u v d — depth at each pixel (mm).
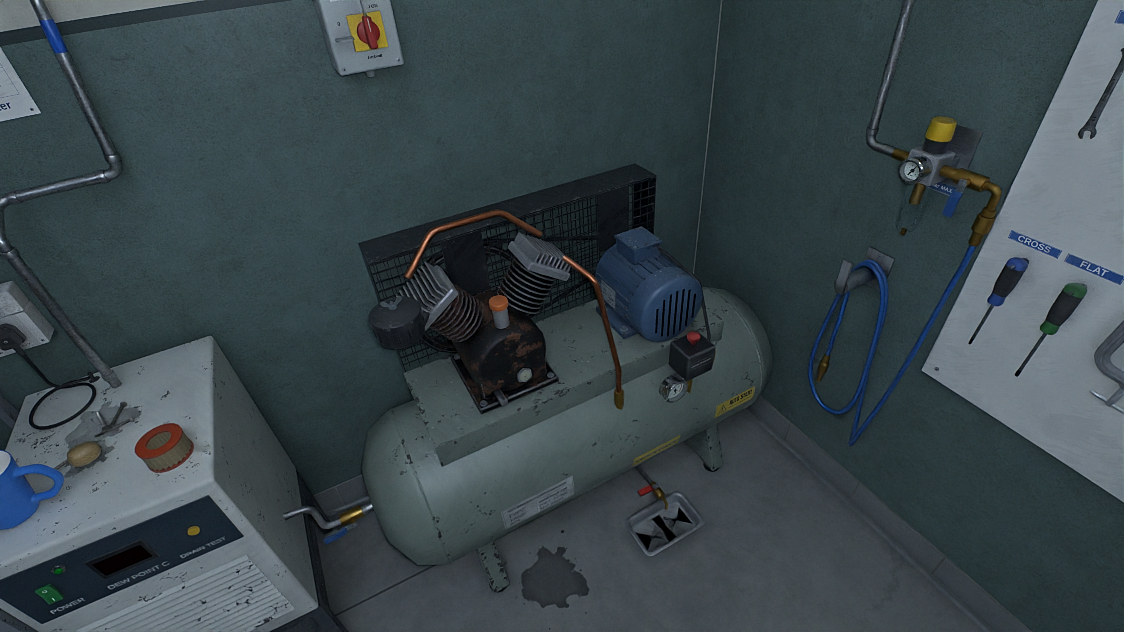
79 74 892
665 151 1628
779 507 1676
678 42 1445
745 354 1527
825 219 1391
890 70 1041
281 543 1126
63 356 1112
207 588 1011
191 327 1215
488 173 1379
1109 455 964
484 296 1273
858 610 1420
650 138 1574
